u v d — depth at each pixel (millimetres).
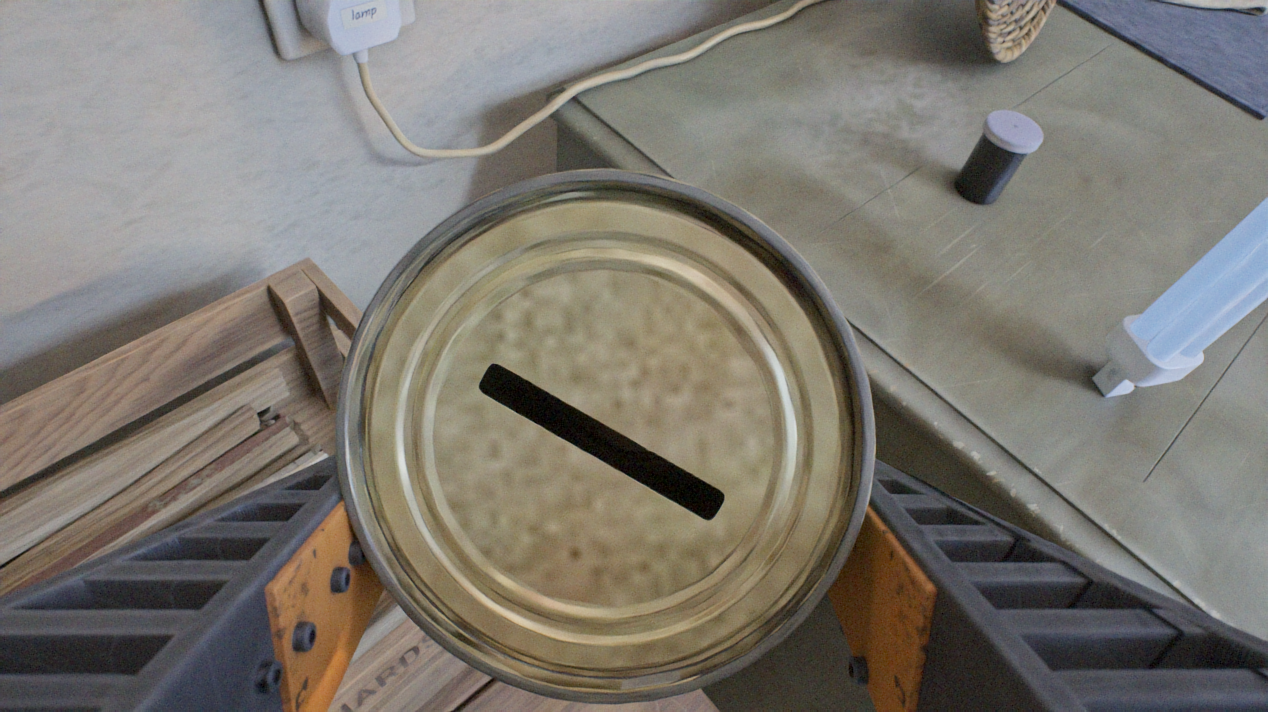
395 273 90
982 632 67
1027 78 584
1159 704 59
